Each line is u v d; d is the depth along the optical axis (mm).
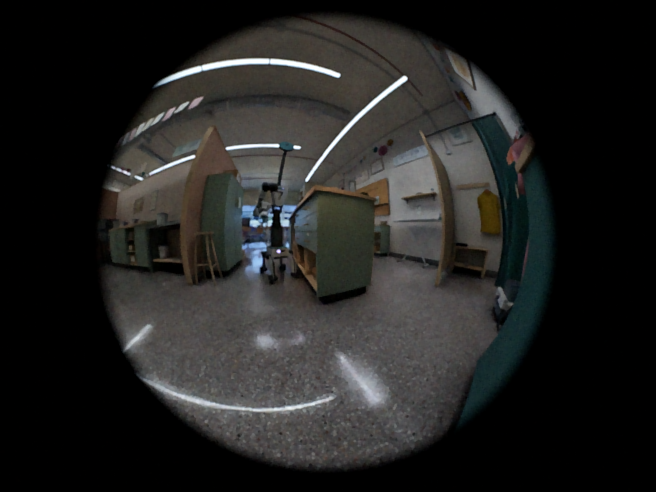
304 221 1183
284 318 690
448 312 473
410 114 1188
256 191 7351
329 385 226
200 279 910
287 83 711
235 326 480
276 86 723
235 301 755
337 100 1327
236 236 1694
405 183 2269
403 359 290
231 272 1399
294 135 2649
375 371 272
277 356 361
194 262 767
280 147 1266
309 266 1330
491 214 501
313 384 229
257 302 829
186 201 627
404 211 2432
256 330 512
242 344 364
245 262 2026
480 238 780
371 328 589
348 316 743
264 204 1140
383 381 204
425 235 1957
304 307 855
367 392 168
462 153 704
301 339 514
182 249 650
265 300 884
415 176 1962
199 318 374
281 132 2399
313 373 290
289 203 8333
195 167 599
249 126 1737
